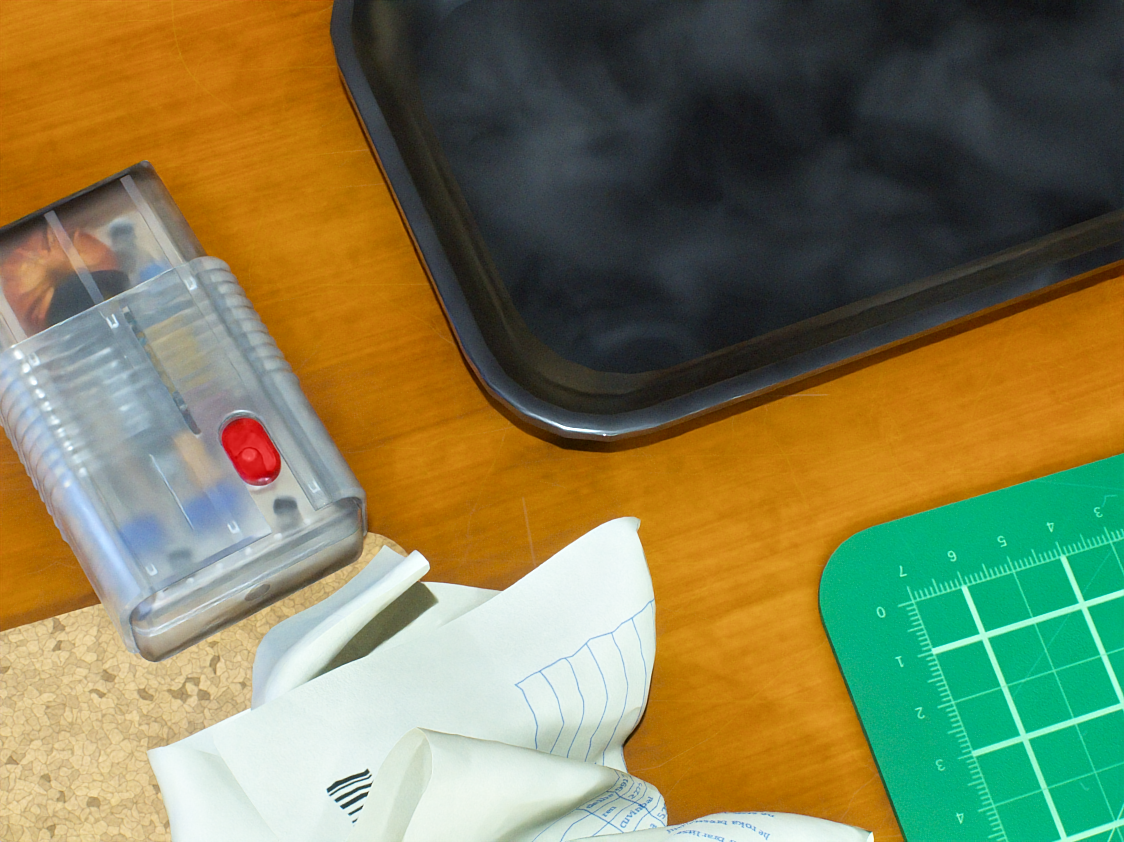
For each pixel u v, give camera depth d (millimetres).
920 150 610
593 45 617
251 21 616
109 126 600
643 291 588
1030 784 541
